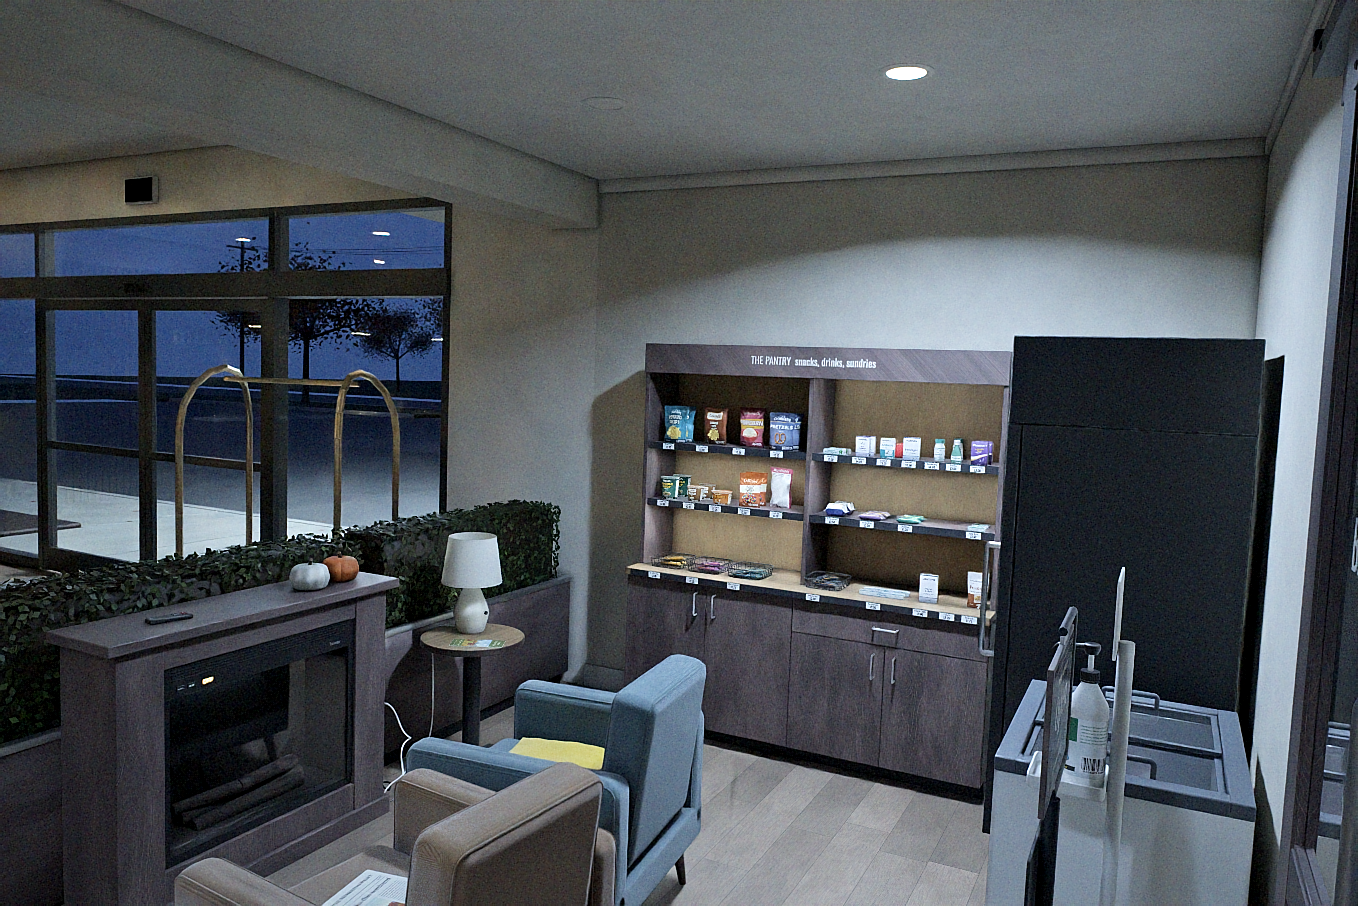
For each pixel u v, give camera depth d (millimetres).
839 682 4224
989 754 3164
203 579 3350
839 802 3987
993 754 3158
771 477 4774
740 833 3683
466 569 4100
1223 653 2844
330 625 3453
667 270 4994
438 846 1850
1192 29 2693
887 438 4252
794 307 4694
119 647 2707
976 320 4313
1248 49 2830
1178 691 2903
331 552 3859
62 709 2857
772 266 4734
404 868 2486
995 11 2622
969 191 4298
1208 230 3888
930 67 3101
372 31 2967
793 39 2901
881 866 3471
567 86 3470
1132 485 2932
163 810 2895
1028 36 2799
